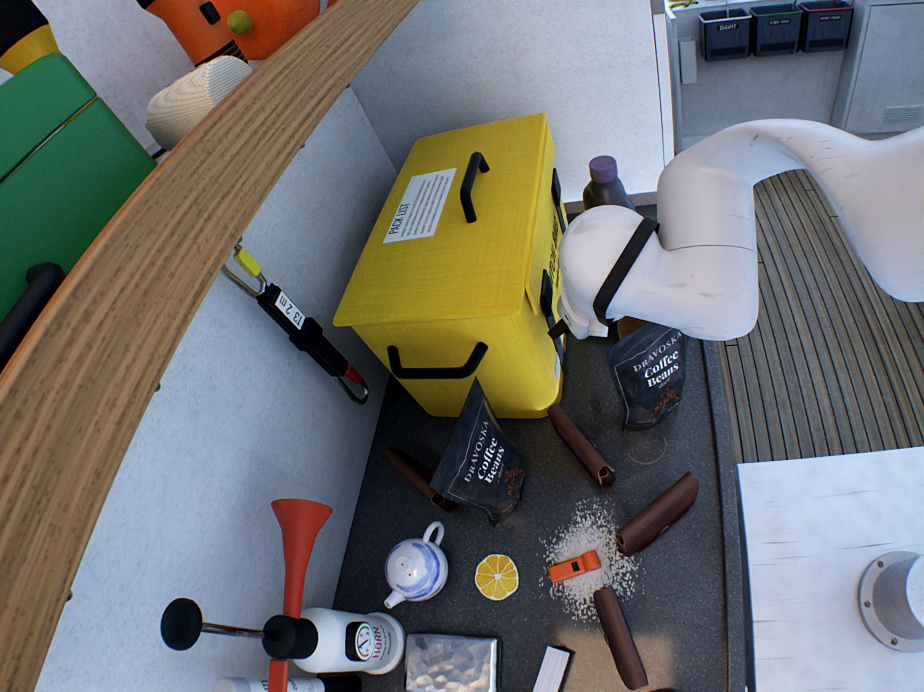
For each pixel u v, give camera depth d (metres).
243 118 0.203
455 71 0.673
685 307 0.285
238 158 0.201
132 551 0.330
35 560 0.104
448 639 0.495
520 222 0.516
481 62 0.654
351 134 0.713
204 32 0.246
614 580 0.495
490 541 0.575
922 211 0.137
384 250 0.573
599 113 0.696
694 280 0.282
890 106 1.640
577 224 0.304
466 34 0.617
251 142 0.209
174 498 0.381
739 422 1.395
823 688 0.381
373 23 0.327
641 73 0.622
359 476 0.685
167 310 0.164
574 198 0.857
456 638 0.493
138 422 0.148
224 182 0.193
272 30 0.340
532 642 0.482
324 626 0.414
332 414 0.636
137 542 0.336
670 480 0.540
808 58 1.681
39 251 0.159
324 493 0.601
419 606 0.551
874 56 1.485
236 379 0.474
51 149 0.161
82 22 0.287
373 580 0.591
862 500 0.480
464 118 0.746
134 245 0.149
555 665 0.433
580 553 0.527
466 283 0.486
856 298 1.463
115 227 0.142
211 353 0.443
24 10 0.187
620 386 0.507
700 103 2.030
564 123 0.725
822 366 1.381
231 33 0.339
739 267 0.273
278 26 0.338
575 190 0.841
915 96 1.557
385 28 0.347
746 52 1.666
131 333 0.148
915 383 1.209
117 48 0.323
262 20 0.331
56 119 0.162
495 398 0.621
